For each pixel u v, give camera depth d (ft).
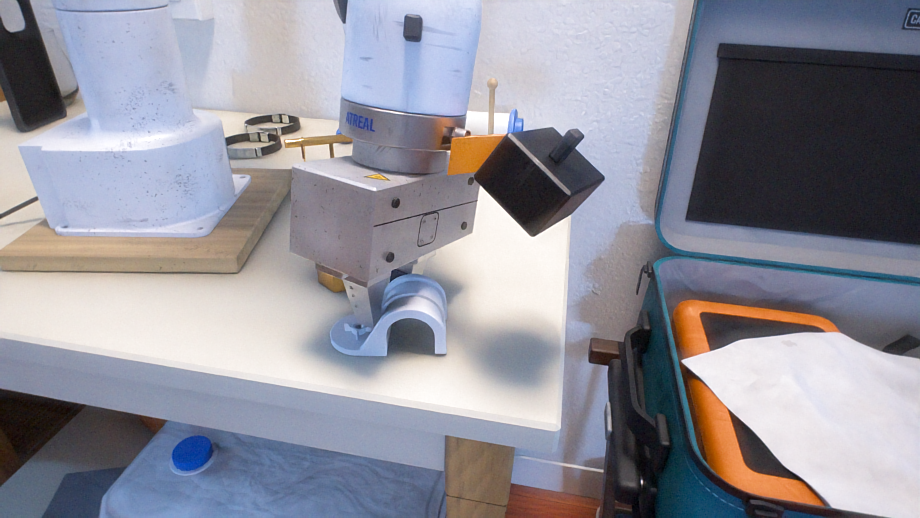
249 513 2.168
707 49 2.112
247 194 1.769
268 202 1.721
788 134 2.160
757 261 2.239
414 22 0.899
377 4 0.918
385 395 1.092
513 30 2.356
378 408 1.100
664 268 2.267
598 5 2.246
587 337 3.086
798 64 2.069
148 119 1.447
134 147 1.419
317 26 2.509
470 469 1.268
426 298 1.190
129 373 1.199
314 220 1.008
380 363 1.173
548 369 1.171
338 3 1.103
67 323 1.260
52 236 1.497
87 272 1.447
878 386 1.804
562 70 2.399
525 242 1.656
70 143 1.433
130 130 1.441
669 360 1.713
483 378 1.142
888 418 1.643
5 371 1.468
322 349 1.207
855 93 2.068
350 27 0.968
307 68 2.617
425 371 1.155
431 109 0.990
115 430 3.279
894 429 1.623
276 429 1.365
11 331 1.229
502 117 2.284
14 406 3.814
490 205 1.877
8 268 1.433
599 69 2.368
